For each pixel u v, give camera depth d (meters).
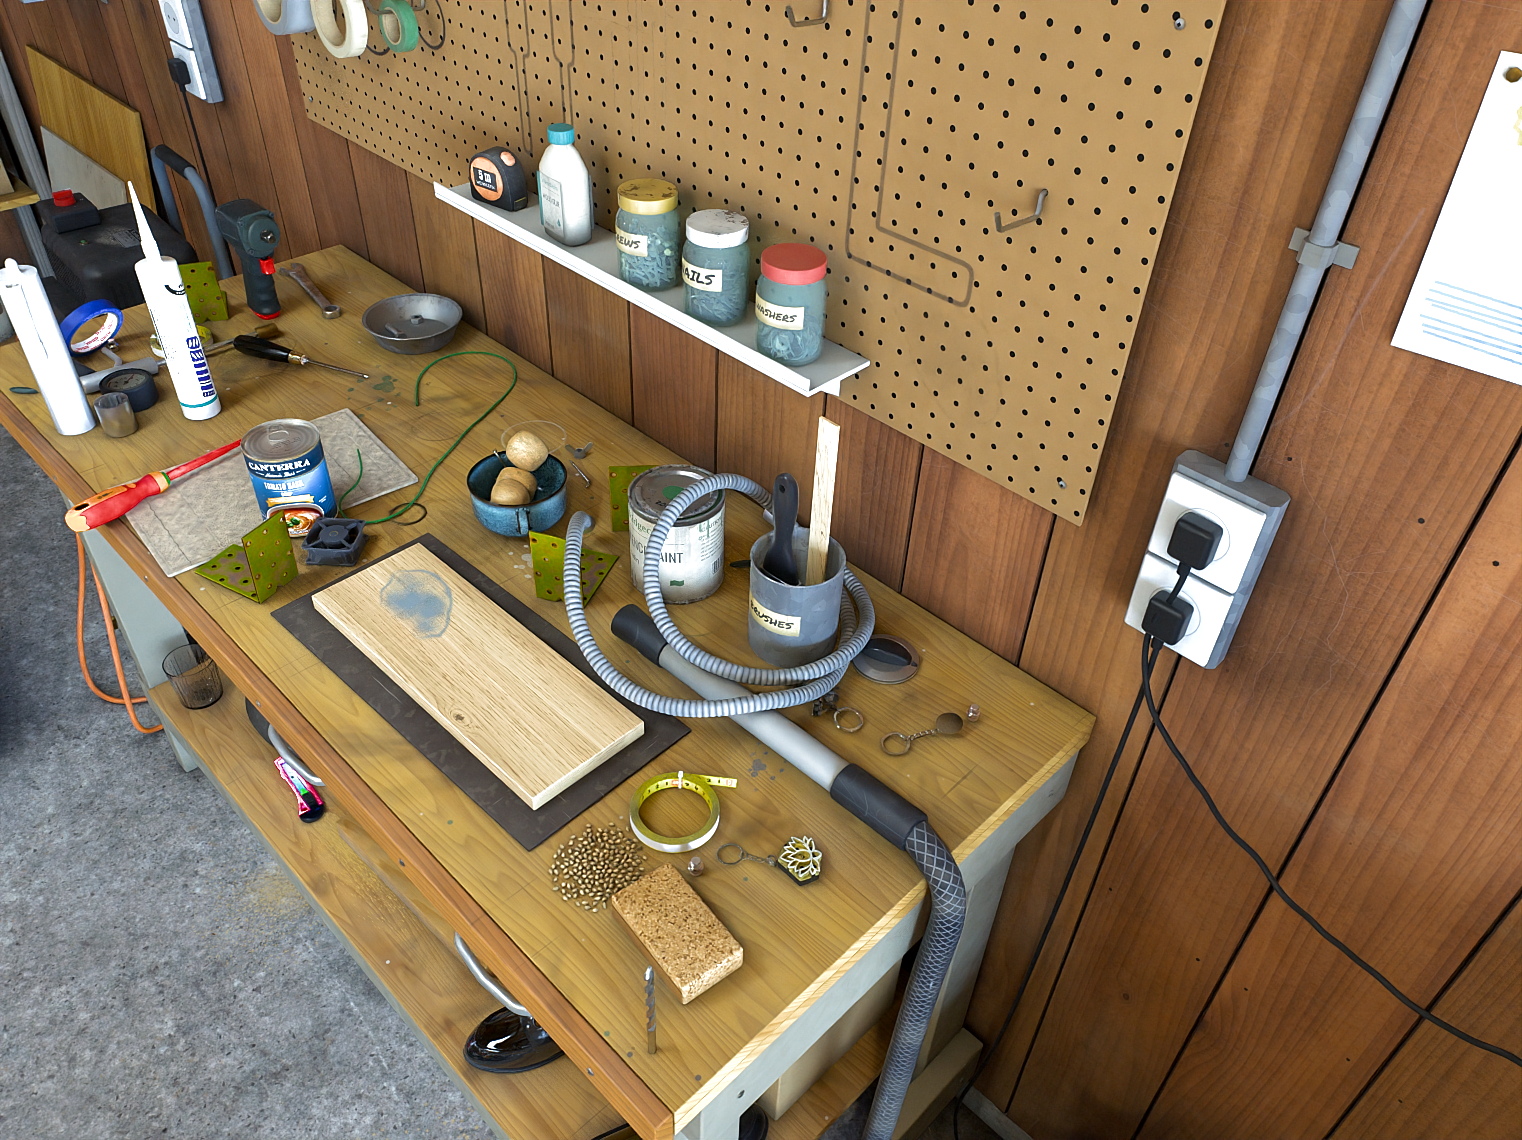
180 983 1.903
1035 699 1.232
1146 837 1.246
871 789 1.076
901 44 0.993
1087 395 1.016
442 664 1.204
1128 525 1.080
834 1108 1.550
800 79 1.090
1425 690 0.940
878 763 1.154
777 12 1.074
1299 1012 1.200
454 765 1.125
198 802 2.187
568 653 1.252
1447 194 0.771
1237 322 0.916
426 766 1.128
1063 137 0.923
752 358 1.173
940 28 0.959
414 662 1.205
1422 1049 1.106
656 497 1.285
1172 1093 1.412
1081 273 0.966
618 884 1.033
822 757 1.109
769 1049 0.972
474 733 1.133
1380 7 0.752
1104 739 1.227
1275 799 1.098
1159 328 0.967
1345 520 0.924
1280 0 0.792
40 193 3.106
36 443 1.521
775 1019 0.941
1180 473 0.976
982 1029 1.661
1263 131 0.838
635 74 1.251
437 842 1.060
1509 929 0.982
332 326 1.795
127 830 2.132
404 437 1.567
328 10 1.575
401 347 1.720
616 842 1.065
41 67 2.737
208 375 1.557
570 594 1.189
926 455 1.229
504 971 0.977
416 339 1.707
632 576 1.347
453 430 1.585
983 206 1.006
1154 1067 1.413
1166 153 0.869
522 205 1.445
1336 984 1.147
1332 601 0.964
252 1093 1.769
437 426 1.591
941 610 1.322
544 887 1.027
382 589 1.290
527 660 1.214
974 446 1.138
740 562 1.376
